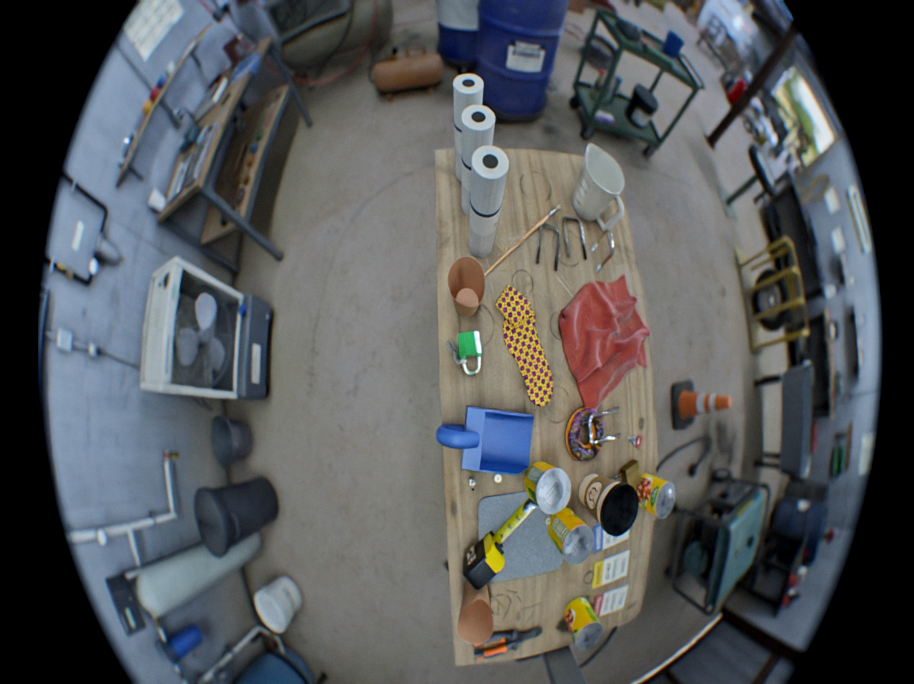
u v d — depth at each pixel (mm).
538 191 643
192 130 690
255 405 1413
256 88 1353
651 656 1085
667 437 1368
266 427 1394
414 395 1425
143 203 538
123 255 447
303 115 1599
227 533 793
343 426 1401
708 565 860
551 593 505
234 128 1237
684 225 1589
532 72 1218
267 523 1201
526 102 1440
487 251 596
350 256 1539
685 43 2363
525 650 479
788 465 780
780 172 2021
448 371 581
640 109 1337
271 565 1255
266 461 1363
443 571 1286
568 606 491
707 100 1986
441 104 1717
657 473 1337
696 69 2158
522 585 510
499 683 1142
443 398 573
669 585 1198
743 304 1500
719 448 1334
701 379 1415
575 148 1659
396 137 1670
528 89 1340
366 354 1456
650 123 1509
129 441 481
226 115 752
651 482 483
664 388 1413
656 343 1454
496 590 510
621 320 581
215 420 1281
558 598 502
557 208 628
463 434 448
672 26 2481
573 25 2005
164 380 596
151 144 471
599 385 559
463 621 430
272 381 1435
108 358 372
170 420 848
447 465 554
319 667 1130
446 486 547
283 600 1060
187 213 950
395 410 1414
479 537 526
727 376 1412
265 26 1124
